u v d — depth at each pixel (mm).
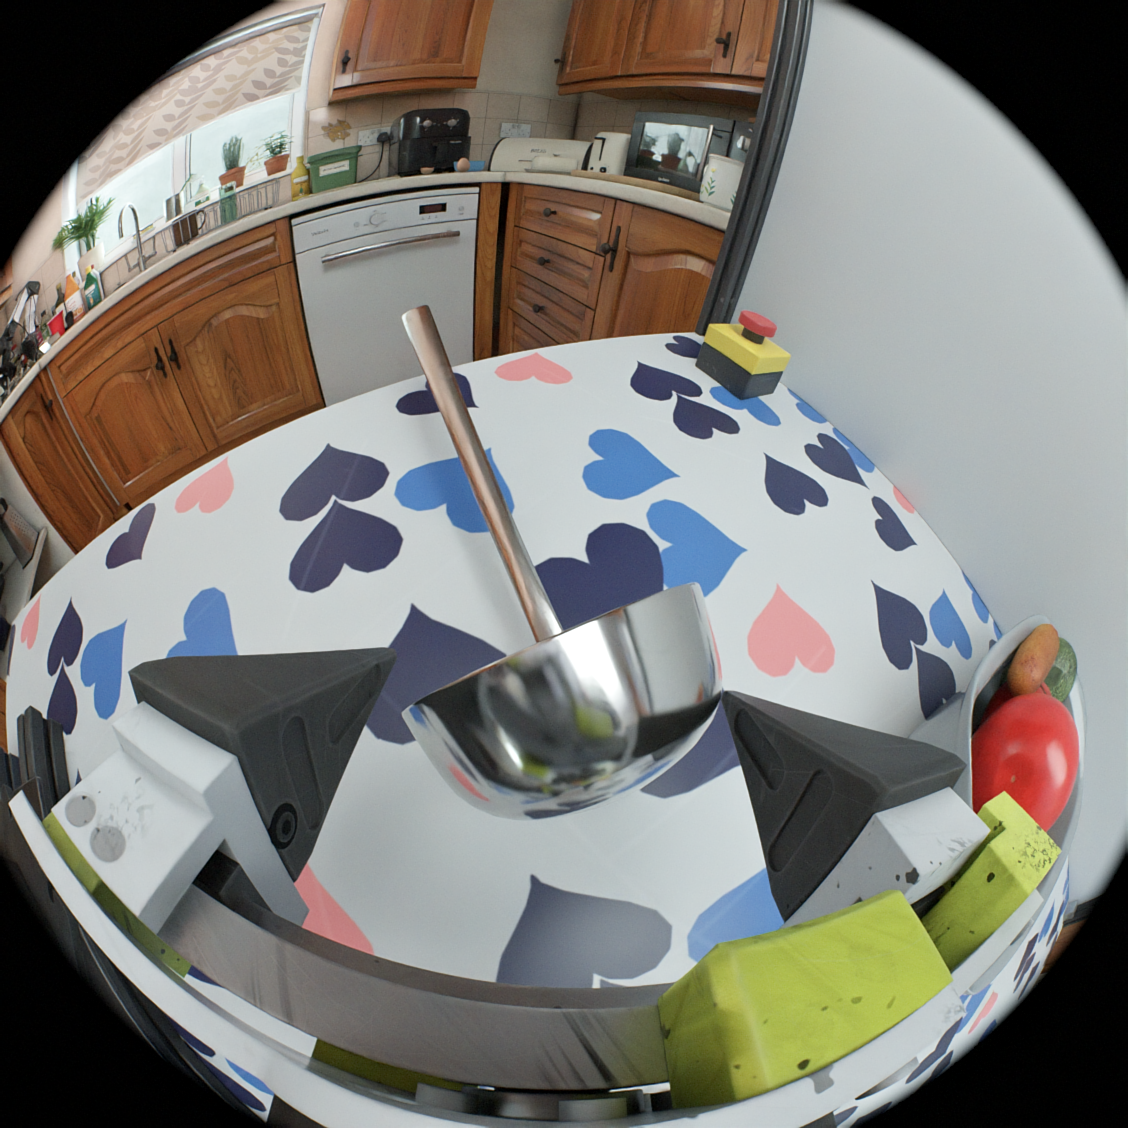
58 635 121
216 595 179
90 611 145
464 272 1117
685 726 72
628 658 69
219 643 164
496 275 1694
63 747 81
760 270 345
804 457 319
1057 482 140
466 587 206
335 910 107
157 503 207
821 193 218
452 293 1164
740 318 323
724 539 246
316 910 104
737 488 277
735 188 448
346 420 273
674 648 74
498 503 177
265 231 615
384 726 161
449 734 71
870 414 324
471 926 115
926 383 248
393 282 1015
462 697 69
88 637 135
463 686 68
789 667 200
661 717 69
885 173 139
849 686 196
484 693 67
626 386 336
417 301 1121
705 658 80
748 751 77
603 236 731
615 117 898
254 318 816
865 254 228
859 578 245
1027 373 134
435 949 106
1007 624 229
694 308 651
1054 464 138
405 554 212
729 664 198
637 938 118
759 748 74
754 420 339
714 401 345
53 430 391
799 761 58
